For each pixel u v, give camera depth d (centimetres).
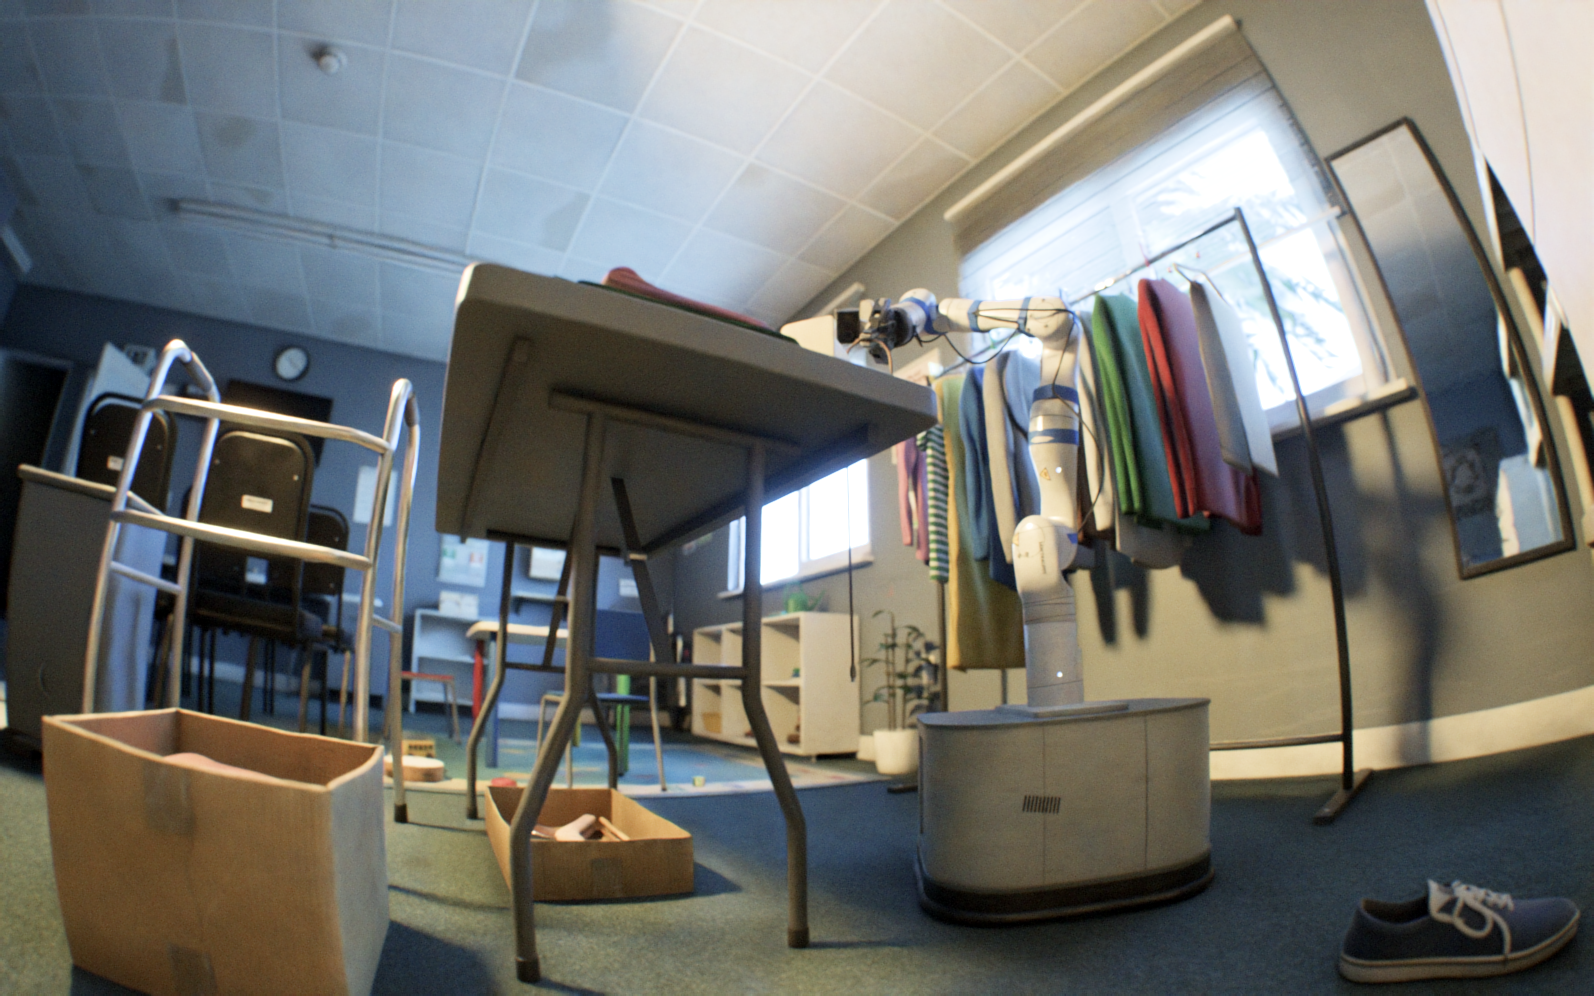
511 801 122.0
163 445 114.2
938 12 212.4
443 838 102.4
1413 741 109.7
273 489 135.8
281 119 214.6
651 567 536.6
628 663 70.7
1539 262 88.7
